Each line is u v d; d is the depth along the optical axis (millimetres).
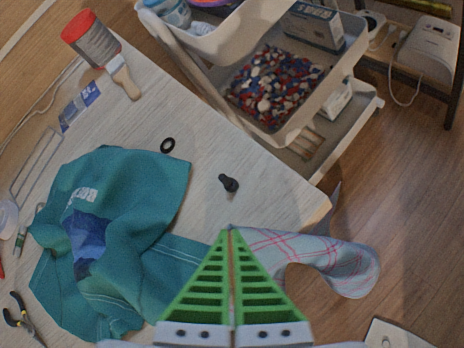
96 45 504
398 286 593
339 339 579
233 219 243
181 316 112
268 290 127
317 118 951
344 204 832
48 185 408
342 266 237
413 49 736
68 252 304
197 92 891
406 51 761
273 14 454
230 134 301
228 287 126
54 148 462
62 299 260
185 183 284
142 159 319
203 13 593
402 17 1119
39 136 519
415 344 487
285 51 761
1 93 574
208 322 112
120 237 248
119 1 654
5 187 481
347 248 229
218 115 325
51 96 598
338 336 586
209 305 120
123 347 80
